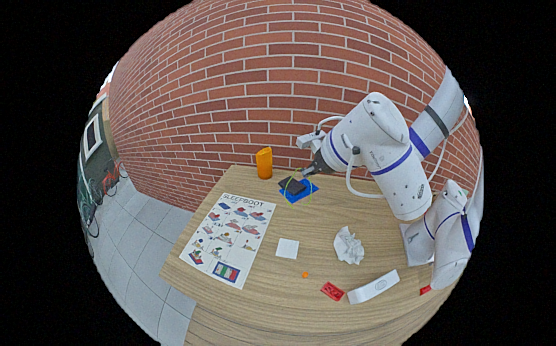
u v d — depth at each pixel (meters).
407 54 0.238
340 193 0.624
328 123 0.598
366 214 0.521
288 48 0.408
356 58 0.372
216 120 0.684
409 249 0.343
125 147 1.001
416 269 0.283
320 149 0.326
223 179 0.703
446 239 0.148
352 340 0.422
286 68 0.472
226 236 0.451
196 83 0.549
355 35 0.292
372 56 0.339
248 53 0.439
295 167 0.788
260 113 0.628
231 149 0.789
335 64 0.418
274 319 0.247
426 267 0.268
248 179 0.703
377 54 0.322
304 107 0.574
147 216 1.278
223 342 0.440
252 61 0.465
